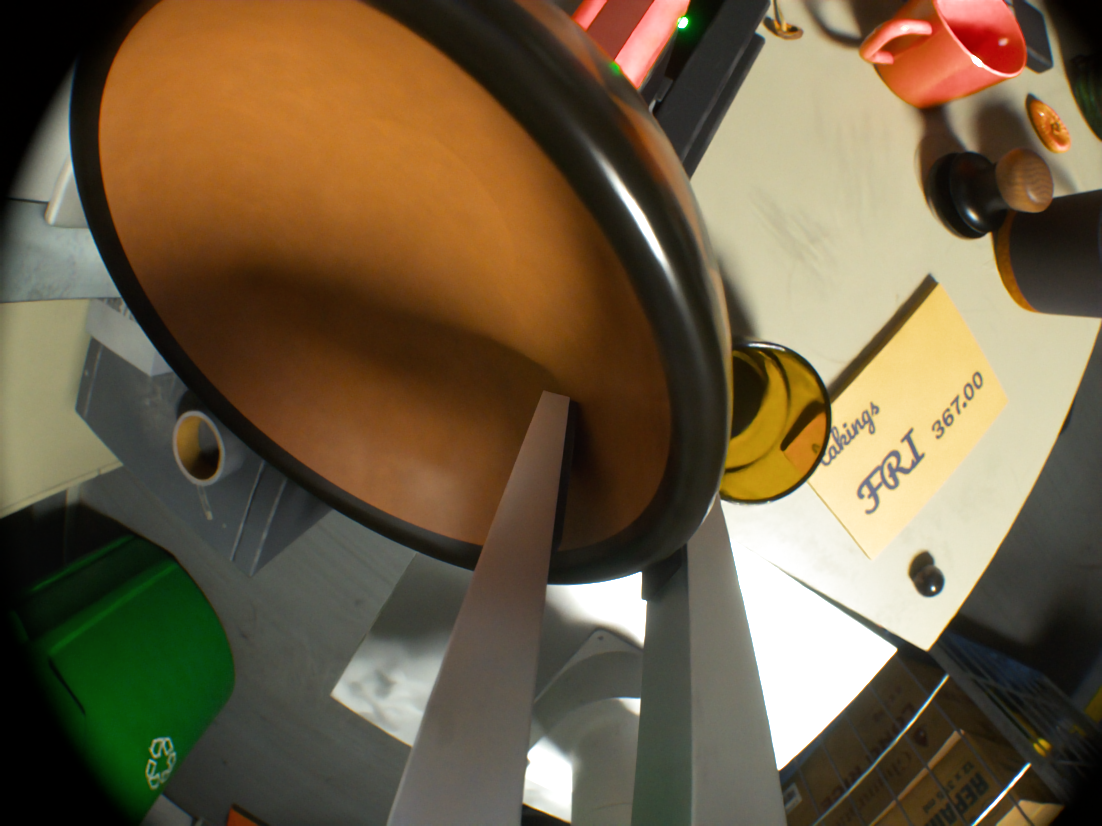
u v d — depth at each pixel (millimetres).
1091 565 1187
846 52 298
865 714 978
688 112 254
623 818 294
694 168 301
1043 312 304
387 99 80
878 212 317
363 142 92
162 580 1036
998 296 326
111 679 703
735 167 313
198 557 1137
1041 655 1235
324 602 1152
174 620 989
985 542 357
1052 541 1164
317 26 63
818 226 319
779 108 306
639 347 86
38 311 432
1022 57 207
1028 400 339
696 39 286
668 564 94
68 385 554
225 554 605
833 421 329
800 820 937
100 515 1120
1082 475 1134
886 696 949
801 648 481
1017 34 205
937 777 704
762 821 60
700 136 297
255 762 1257
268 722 1223
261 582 1146
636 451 94
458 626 72
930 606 365
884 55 268
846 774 911
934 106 289
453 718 62
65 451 592
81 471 654
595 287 91
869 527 341
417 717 490
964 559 359
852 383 325
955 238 319
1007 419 341
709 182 315
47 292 138
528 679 69
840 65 300
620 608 469
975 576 362
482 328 121
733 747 69
